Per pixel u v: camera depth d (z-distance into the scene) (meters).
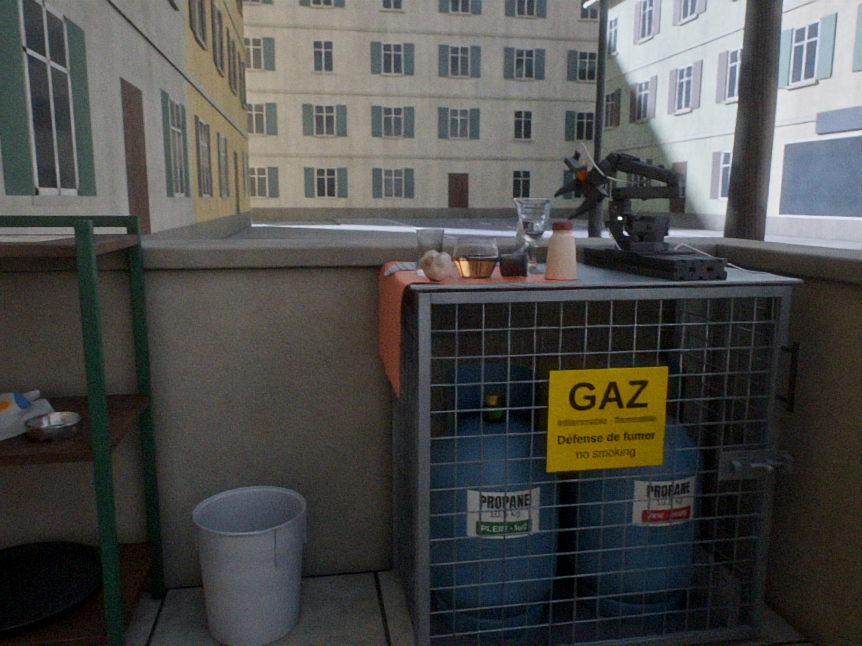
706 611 1.640
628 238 1.512
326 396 1.721
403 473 1.631
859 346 1.373
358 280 1.687
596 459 1.386
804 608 1.547
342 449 1.751
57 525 1.662
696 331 1.864
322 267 1.668
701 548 1.949
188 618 1.614
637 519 1.515
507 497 1.441
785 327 1.405
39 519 1.652
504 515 1.378
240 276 1.638
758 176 4.056
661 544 1.451
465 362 1.768
